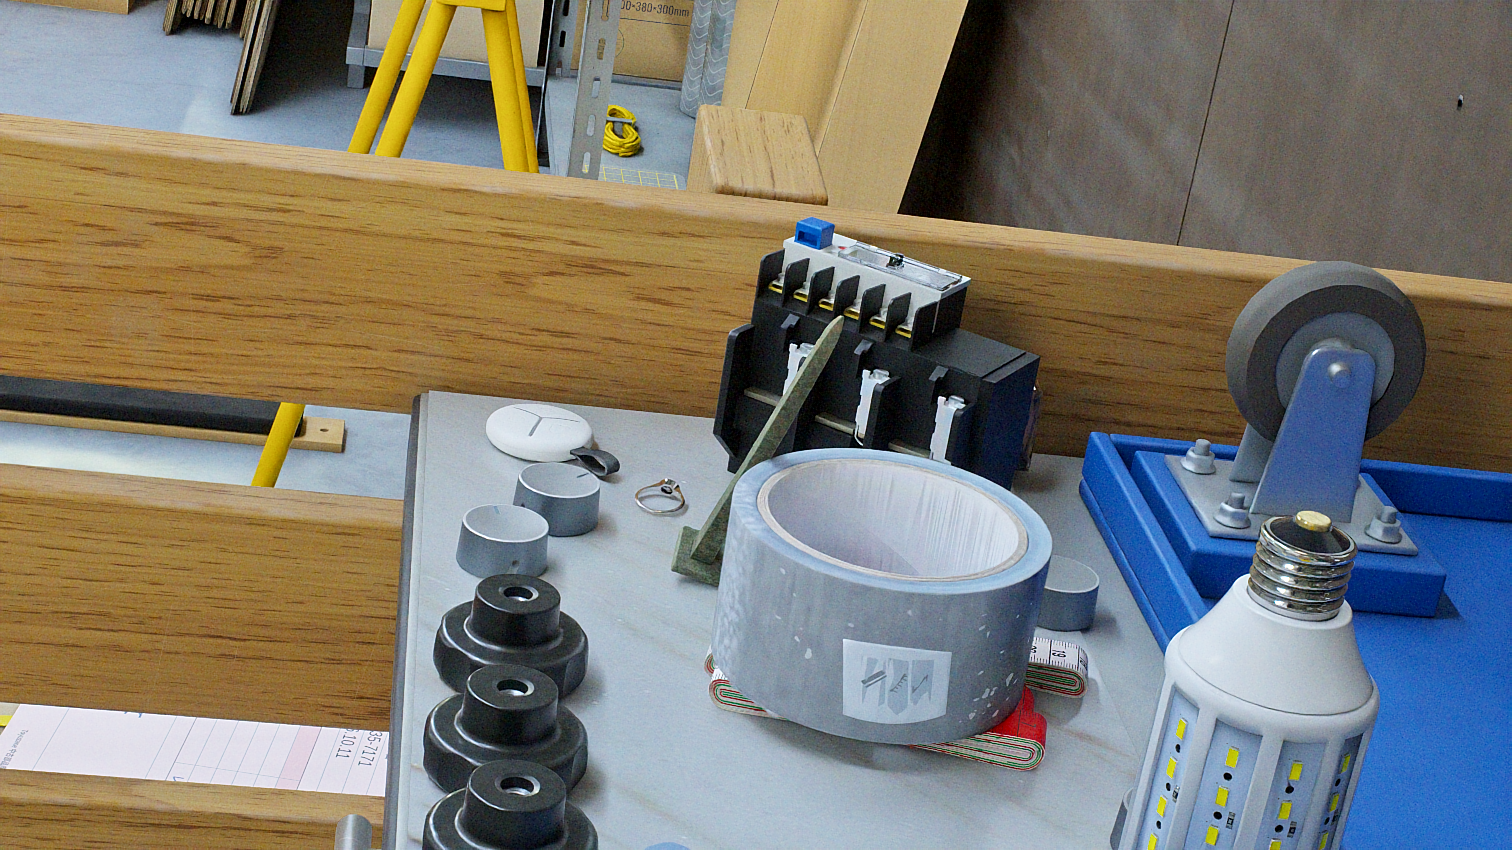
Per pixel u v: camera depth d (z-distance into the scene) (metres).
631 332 1.000
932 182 2.949
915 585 0.752
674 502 0.935
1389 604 0.923
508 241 0.976
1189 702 0.668
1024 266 1.001
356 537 1.035
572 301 0.991
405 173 0.963
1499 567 0.983
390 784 0.735
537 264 0.982
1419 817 0.788
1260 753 0.655
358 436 2.888
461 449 0.950
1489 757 0.833
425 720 0.761
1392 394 0.925
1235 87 1.906
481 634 0.779
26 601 1.036
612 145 3.582
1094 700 0.840
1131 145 2.162
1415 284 1.029
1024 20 2.583
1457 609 0.940
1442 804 0.798
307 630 1.055
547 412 0.967
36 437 2.755
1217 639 0.665
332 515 1.031
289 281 0.976
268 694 1.069
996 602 0.760
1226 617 0.666
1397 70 1.597
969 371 0.903
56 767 1.482
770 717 0.794
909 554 0.843
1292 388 0.924
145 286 0.971
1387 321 0.913
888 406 0.912
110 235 0.960
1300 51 1.775
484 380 1.005
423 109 4.132
